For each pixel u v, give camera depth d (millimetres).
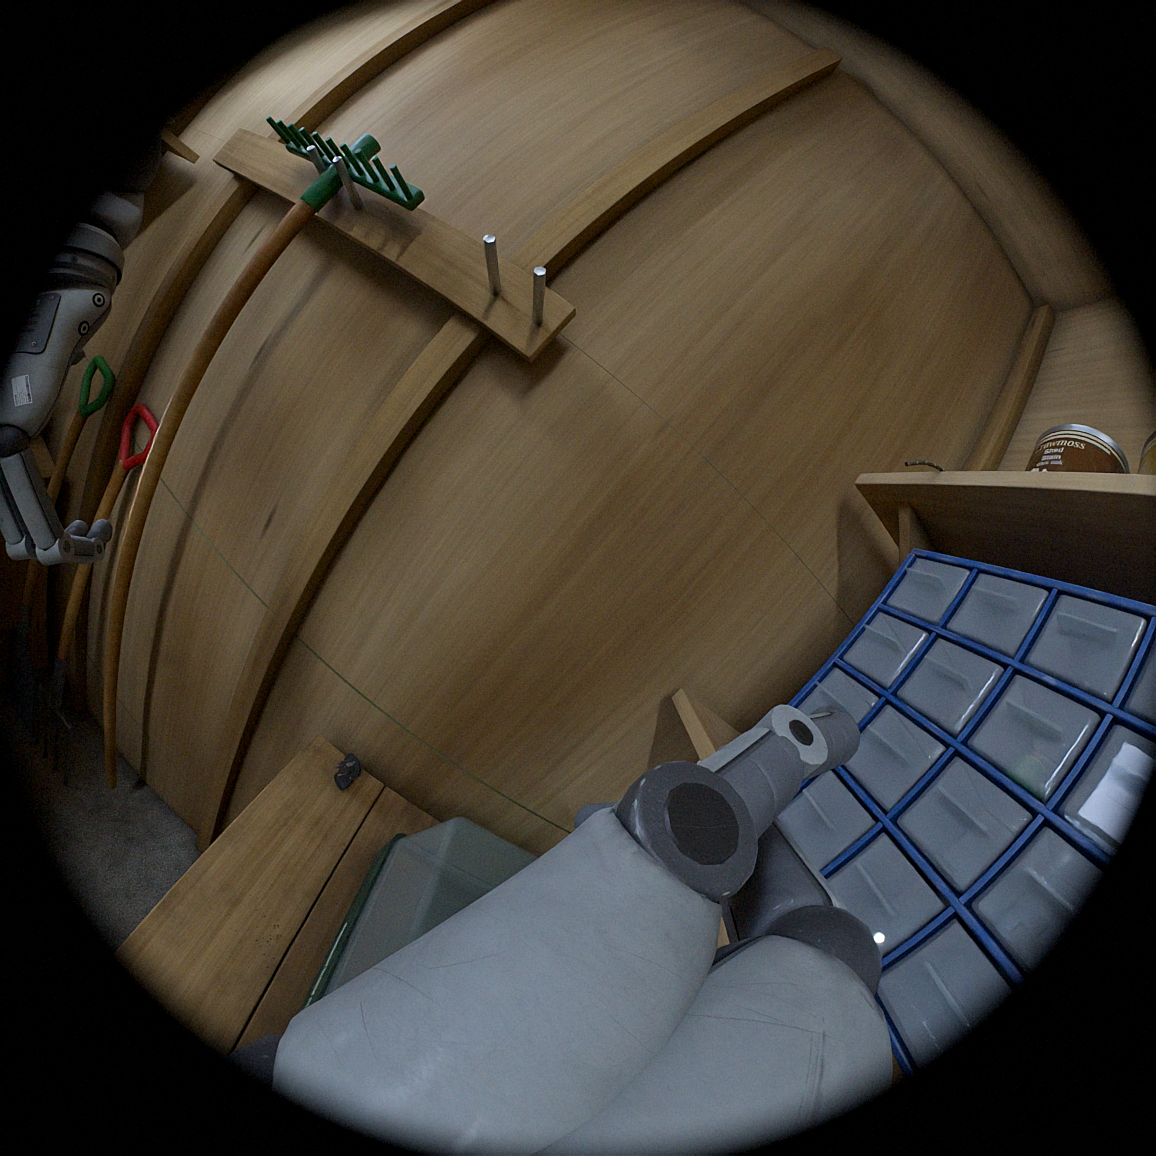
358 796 436
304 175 290
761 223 375
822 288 394
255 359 400
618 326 411
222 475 432
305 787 383
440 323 405
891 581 306
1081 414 261
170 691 509
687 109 328
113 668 371
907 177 333
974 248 355
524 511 454
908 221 357
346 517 419
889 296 391
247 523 448
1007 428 387
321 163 248
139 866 407
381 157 339
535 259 357
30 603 330
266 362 402
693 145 319
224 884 210
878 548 470
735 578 475
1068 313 300
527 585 472
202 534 449
